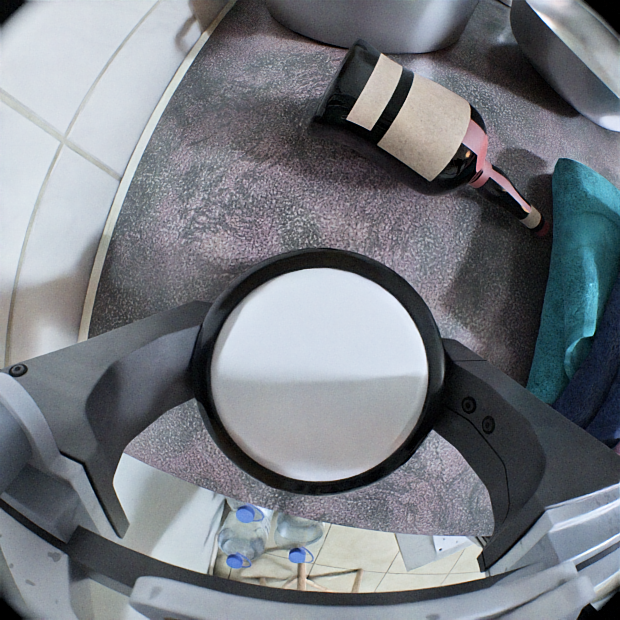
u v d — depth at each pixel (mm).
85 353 65
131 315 187
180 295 186
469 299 179
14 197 101
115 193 187
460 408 89
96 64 112
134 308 187
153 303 186
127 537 291
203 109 189
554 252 169
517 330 177
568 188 148
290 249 184
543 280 177
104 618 199
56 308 158
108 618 209
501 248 179
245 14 191
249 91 188
